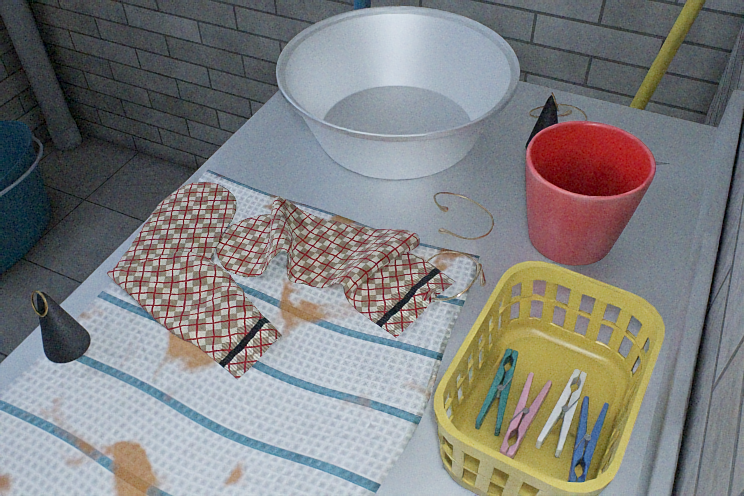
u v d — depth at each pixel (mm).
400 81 834
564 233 595
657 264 632
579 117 792
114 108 2064
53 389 544
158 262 626
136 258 639
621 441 428
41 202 1872
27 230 1825
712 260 567
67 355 557
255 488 487
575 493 407
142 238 659
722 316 472
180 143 2034
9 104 2028
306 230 661
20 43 1906
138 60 1875
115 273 613
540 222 607
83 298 613
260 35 1627
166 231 663
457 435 432
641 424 519
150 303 593
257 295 611
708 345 488
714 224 596
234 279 624
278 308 600
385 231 654
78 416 528
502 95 701
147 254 642
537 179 574
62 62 2028
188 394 541
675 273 624
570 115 795
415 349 566
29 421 525
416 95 820
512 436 506
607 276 623
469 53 784
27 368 559
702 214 641
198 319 581
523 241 655
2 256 1774
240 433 517
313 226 665
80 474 495
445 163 709
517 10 1308
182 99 1901
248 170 734
